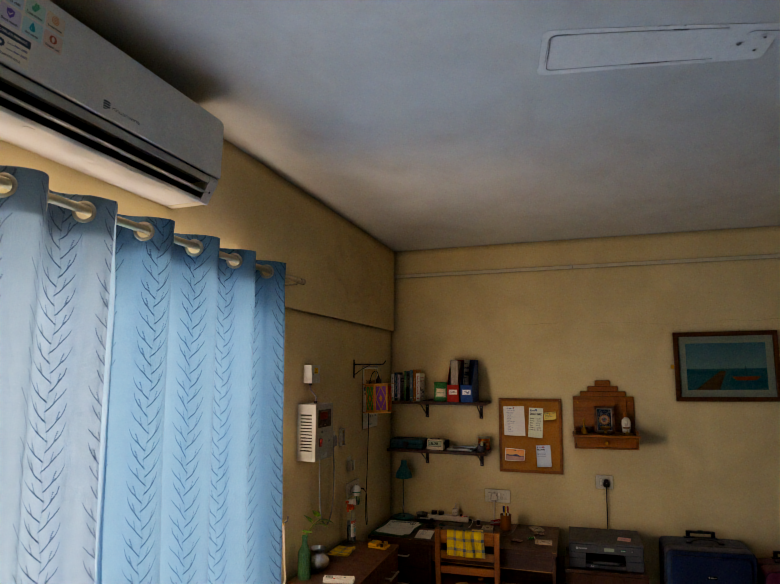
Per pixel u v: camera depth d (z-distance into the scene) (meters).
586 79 1.723
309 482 2.809
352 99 1.869
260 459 2.175
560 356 3.776
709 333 3.467
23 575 1.240
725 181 2.635
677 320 3.560
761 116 1.940
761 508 3.247
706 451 3.395
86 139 1.447
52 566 1.280
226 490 1.933
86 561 1.315
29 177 1.212
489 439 3.795
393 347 4.187
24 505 1.257
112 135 1.423
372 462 3.694
